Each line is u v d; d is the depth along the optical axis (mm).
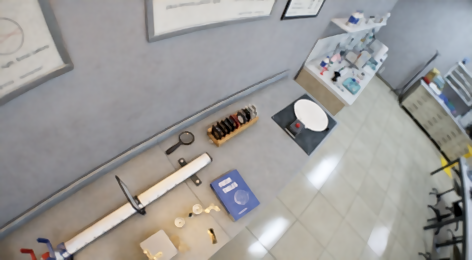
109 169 818
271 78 1428
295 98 1458
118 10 390
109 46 449
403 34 3369
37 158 480
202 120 1134
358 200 2052
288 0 822
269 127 1225
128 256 652
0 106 292
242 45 895
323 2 1039
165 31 542
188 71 779
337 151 2414
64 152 569
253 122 1171
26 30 249
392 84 4171
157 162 925
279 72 1505
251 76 1223
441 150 3313
